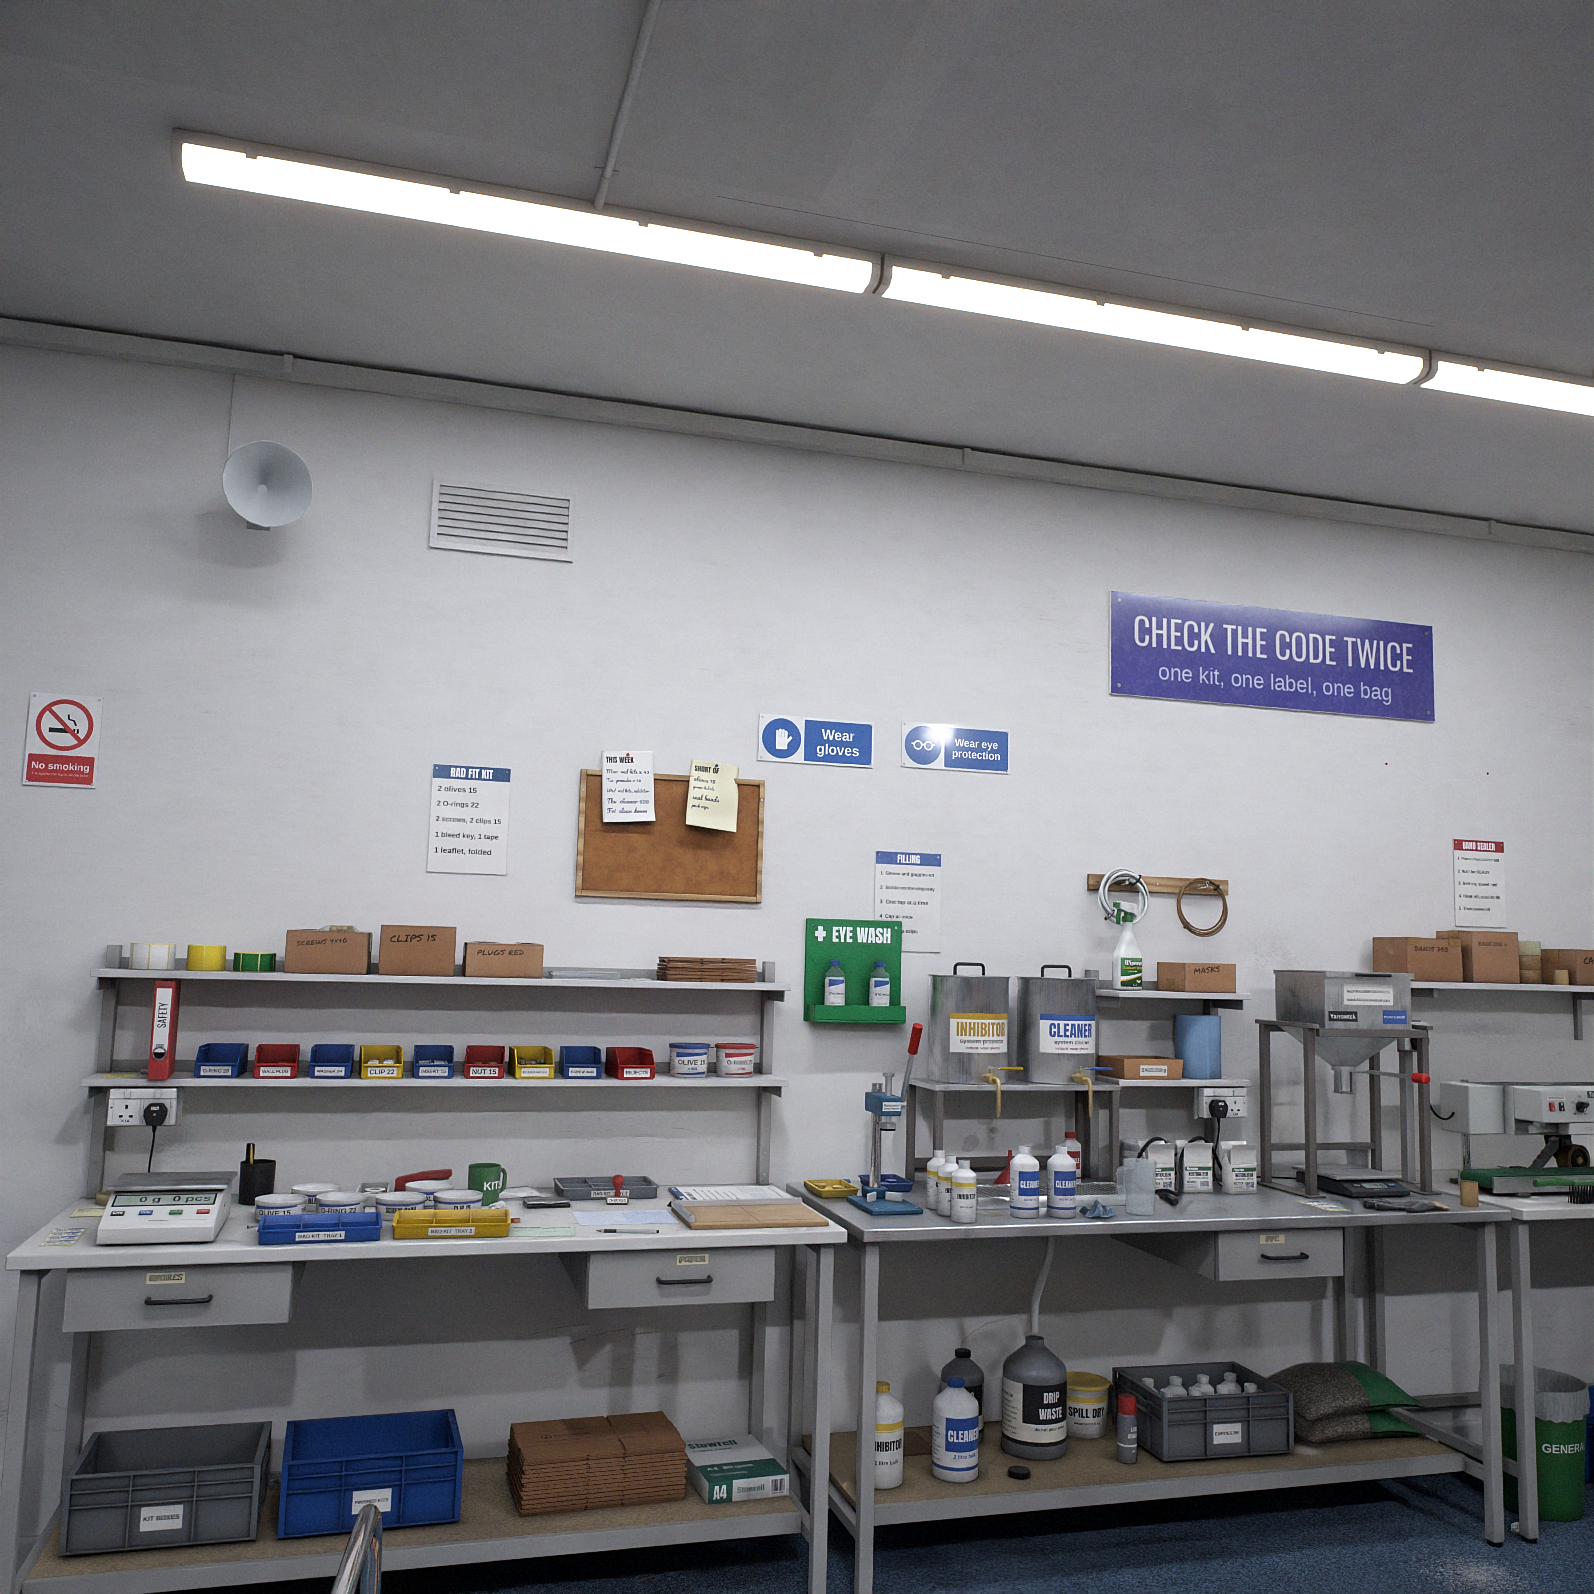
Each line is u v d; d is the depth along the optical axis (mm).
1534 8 2304
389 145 2787
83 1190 3475
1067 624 4422
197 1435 3333
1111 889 4351
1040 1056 3999
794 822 4098
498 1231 3109
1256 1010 4471
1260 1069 4218
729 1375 3878
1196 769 4500
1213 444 4262
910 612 4273
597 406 4007
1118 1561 3606
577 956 3879
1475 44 2397
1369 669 4716
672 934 3961
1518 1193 4063
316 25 2429
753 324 3535
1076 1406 3931
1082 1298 4199
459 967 3773
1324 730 4655
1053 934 4297
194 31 2454
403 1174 3691
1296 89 2533
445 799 3818
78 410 3660
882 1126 3607
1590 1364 4692
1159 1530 3811
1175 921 4421
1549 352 3572
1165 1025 4373
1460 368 3591
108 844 3572
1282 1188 4068
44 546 3603
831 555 4219
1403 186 2836
